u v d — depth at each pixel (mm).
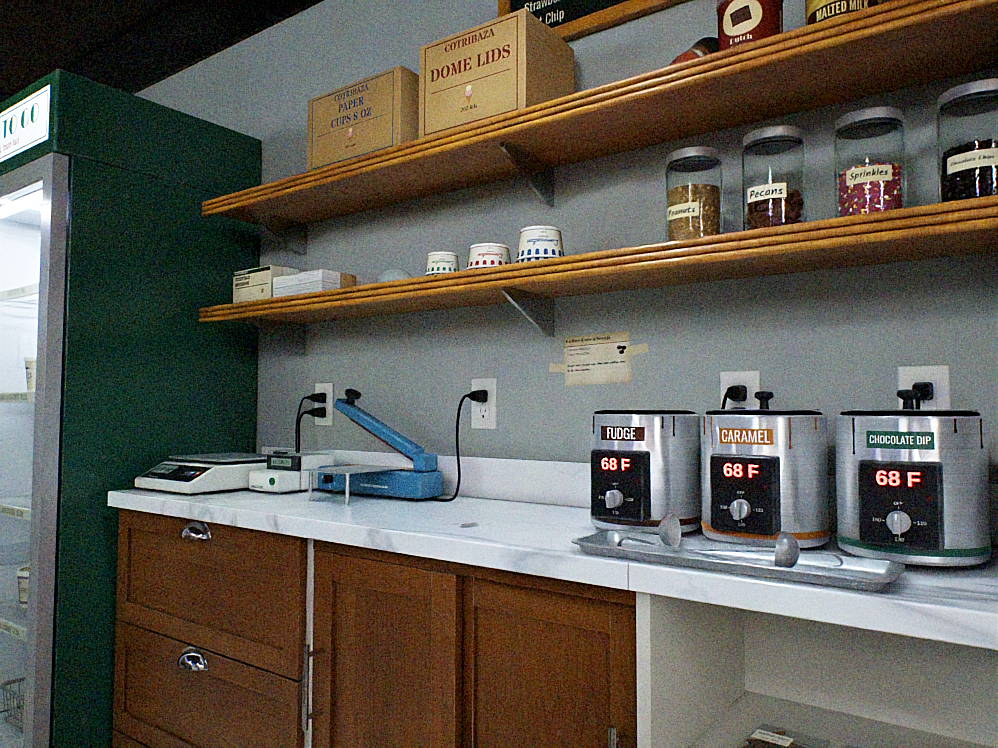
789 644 1225
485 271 1341
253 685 1412
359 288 1537
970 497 883
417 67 1809
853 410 959
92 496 1745
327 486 1703
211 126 2030
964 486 882
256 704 1417
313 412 1919
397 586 1229
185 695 1561
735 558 956
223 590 1496
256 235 2140
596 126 1326
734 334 1314
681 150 1209
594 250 1491
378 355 1847
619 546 985
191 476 1668
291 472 1695
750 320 1298
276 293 1778
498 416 1617
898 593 781
